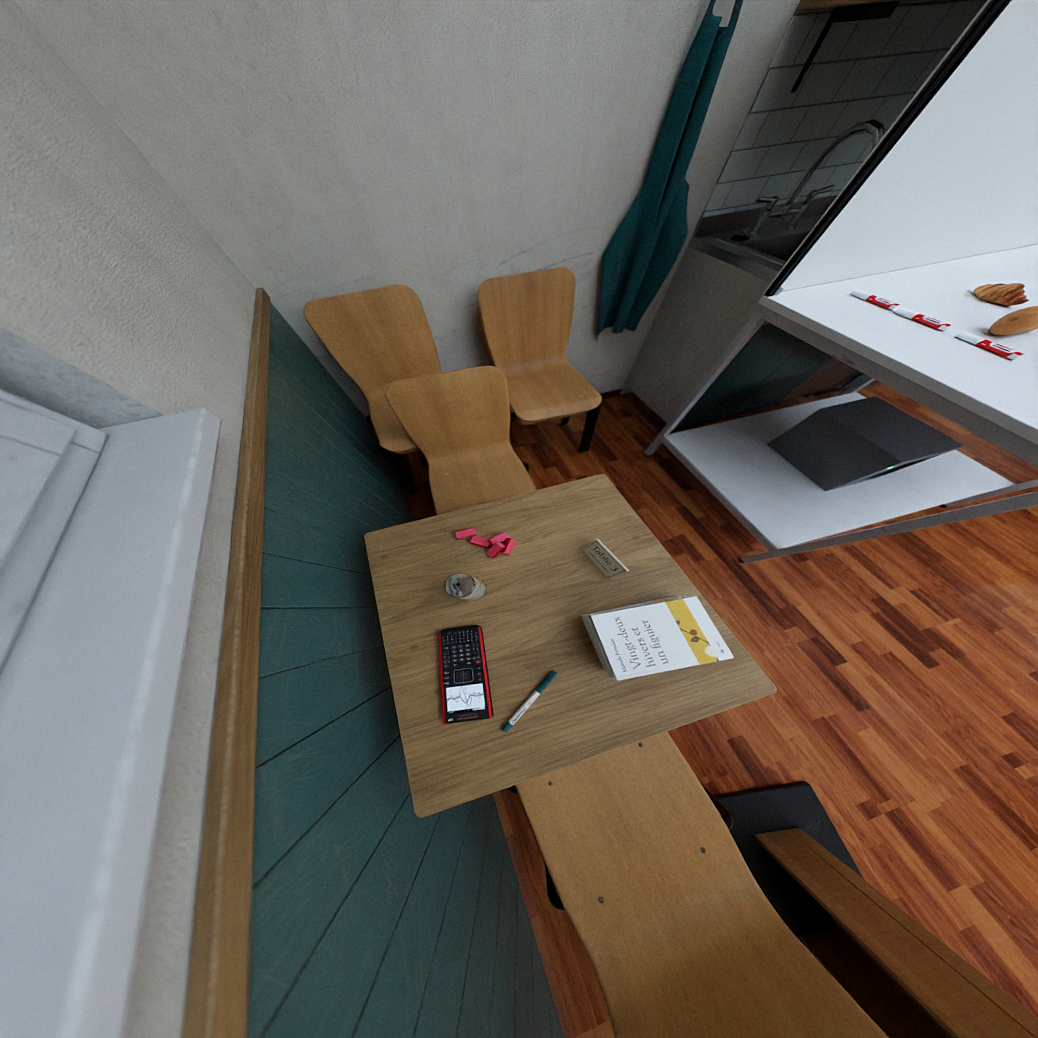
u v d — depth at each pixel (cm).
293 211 76.9
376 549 63.3
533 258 103.0
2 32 42.3
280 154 68.0
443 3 56.8
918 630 111.4
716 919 50.6
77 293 36.3
